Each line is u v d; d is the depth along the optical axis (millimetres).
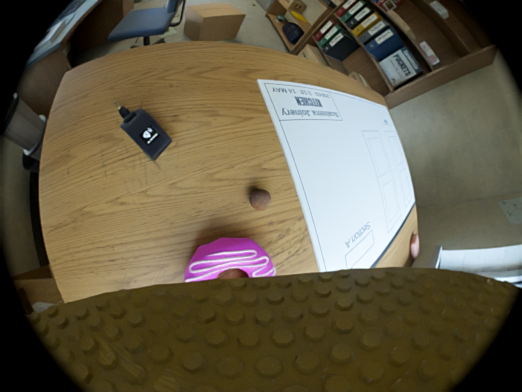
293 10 1283
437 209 783
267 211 204
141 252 133
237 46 224
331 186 254
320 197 240
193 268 128
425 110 776
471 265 247
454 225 484
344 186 269
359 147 315
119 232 124
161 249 144
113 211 124
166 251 146
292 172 224
